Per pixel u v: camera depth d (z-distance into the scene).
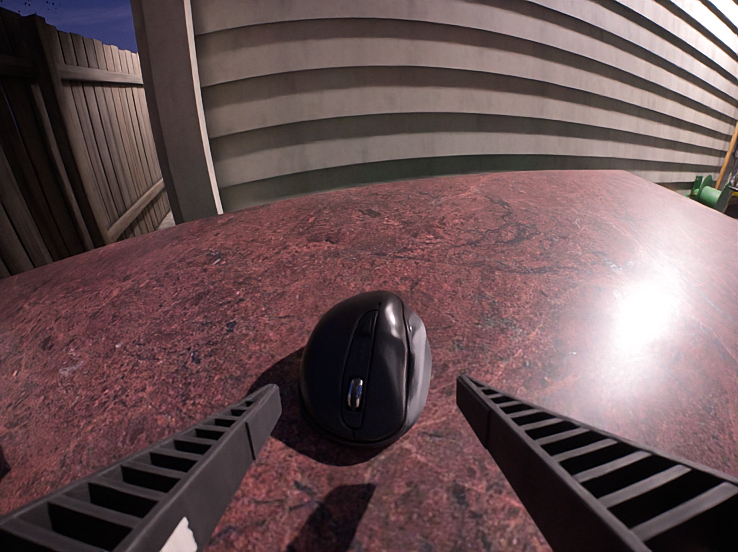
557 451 0.063
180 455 0.062
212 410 0.158
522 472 0.064
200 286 0.265
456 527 0.104
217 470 0.065
